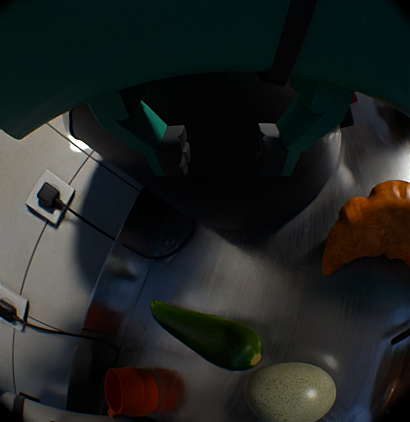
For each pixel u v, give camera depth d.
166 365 0.168
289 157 0.056
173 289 0.260
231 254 0.220
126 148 0.123
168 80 0.079
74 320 0.235
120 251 0.319
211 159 0.120
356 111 0.163
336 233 0.102
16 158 0.198
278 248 0.175
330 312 0.096
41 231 0.233
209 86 0.083
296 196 0.152
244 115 0.096
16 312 0.137
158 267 0.330
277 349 0.107
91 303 0.252
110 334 0.257
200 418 0.082
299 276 0.139
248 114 0.096
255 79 0.082
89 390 0.159
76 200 0.294
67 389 0.125
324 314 0.099
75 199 0.293
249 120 0.099
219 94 0.087
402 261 0.064
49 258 0.235
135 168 0.148
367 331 0.060
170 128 0.069
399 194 0.058
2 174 0.173
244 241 0.217
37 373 0.104
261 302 0.151
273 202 0.152
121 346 0.257
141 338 0.236
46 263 0.228
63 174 0.278
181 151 0.066
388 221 0.064
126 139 0.055
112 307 0.280
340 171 0.157
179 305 0.229
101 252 0.316
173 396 0.123
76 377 0.159
